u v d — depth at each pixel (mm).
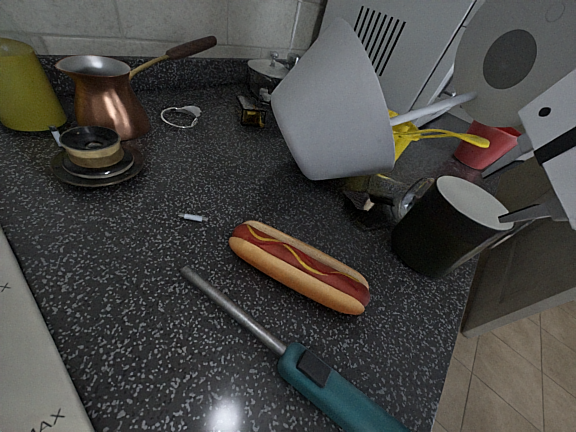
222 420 152
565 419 1101
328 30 247
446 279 289
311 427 161
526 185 1570
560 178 146
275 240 225
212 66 488
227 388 164
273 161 371
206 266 222
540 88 310
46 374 141
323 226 299
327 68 233
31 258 189
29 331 153
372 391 185
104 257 204
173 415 148
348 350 202
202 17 434
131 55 393
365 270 267
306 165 286
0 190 223
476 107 402
